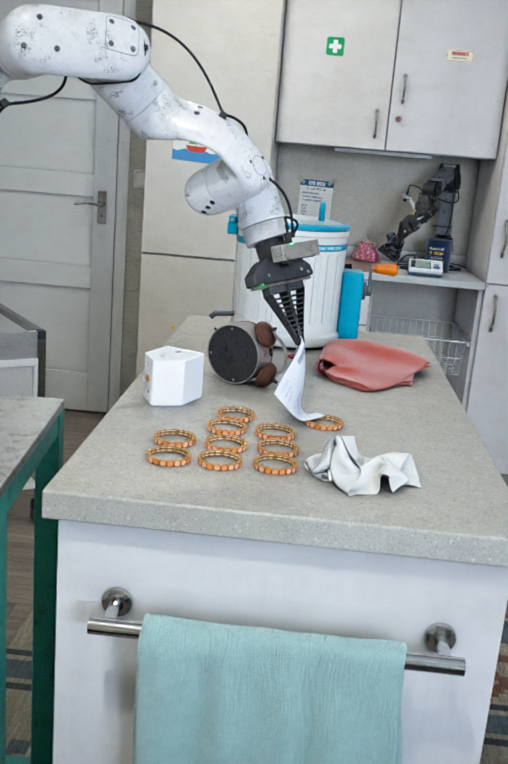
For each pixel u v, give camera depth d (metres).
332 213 3.979
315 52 3.455
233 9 3.305
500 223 3.431
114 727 1.162
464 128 3.486
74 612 1.122
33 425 1.289
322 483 1.157
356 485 1.149
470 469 1.259
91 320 4.202
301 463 1.226
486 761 2.009
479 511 1.107
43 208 4.097
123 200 4.029
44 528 1.449
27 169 4.042
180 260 3.562
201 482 1.126
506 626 2.612
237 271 1.965
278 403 1.509
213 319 2.195
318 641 1.028
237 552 1.084
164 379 1.425
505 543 1.033
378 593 1.084
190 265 3.565
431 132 3.499
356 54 3.446
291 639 1.024
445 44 3.412
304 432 1.363
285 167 3.943
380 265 2.021
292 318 1.403
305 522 1.045
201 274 3.571
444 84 3.450
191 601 1.106
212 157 3.448
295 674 1.026
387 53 3.436
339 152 3.909
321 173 3.938
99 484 1.092
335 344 1.803
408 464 1.223
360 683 1.025
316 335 1.937
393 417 1.483
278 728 1.036
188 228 3.527
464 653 1.096
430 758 1.138
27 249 4.152
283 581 1.089
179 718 1.053
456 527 1.052
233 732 1.051
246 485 1.129
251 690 1.041
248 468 1.189
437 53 3.423
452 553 1.041
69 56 1.104
